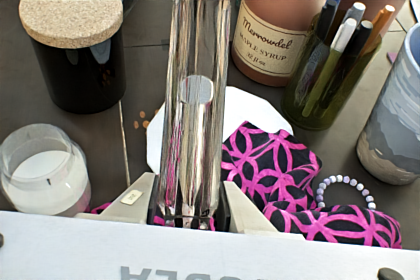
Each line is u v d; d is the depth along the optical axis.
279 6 0.404
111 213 0.127
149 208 0.141
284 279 0.086
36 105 0.428
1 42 0.480
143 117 0.436
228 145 0.417
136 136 0.420
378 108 0.380
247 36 0.452
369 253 0.102
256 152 0.408
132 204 0.137
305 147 0.407
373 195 0.411
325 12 0.356
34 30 0.337
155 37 0.520
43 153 0.354
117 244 0.090
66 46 0.344
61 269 0.079
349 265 0.095
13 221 0.093
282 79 0.477
